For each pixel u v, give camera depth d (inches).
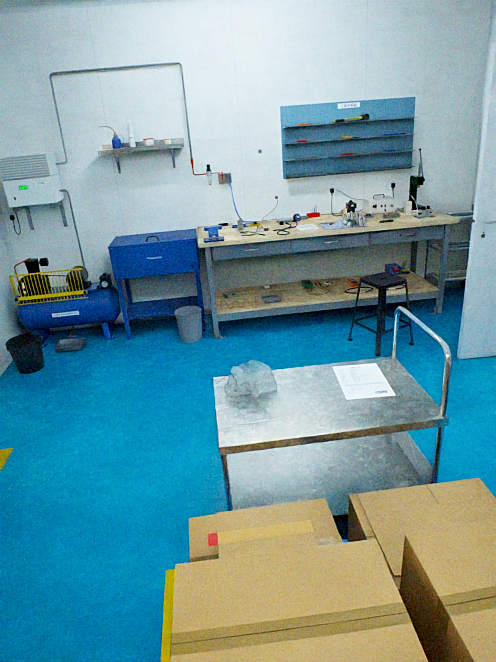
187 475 100.10
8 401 134.95
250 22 150.33
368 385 81.42
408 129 168.14
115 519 89.92
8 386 143.46
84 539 85.86
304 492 81.92
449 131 170.28
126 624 70.01
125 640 67.72
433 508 62.76
